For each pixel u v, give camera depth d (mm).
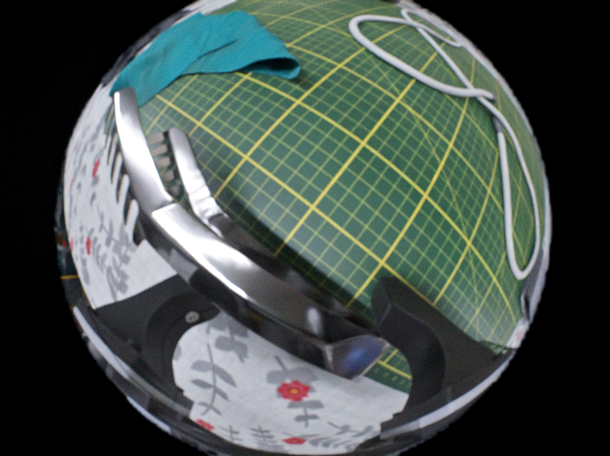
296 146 108
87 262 115
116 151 53
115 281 111
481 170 102
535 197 96
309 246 104
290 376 103
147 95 116
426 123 106
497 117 91
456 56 109
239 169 108
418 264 101
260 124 109
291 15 117
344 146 107
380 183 105
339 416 98
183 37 107
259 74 112
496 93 105
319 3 119
